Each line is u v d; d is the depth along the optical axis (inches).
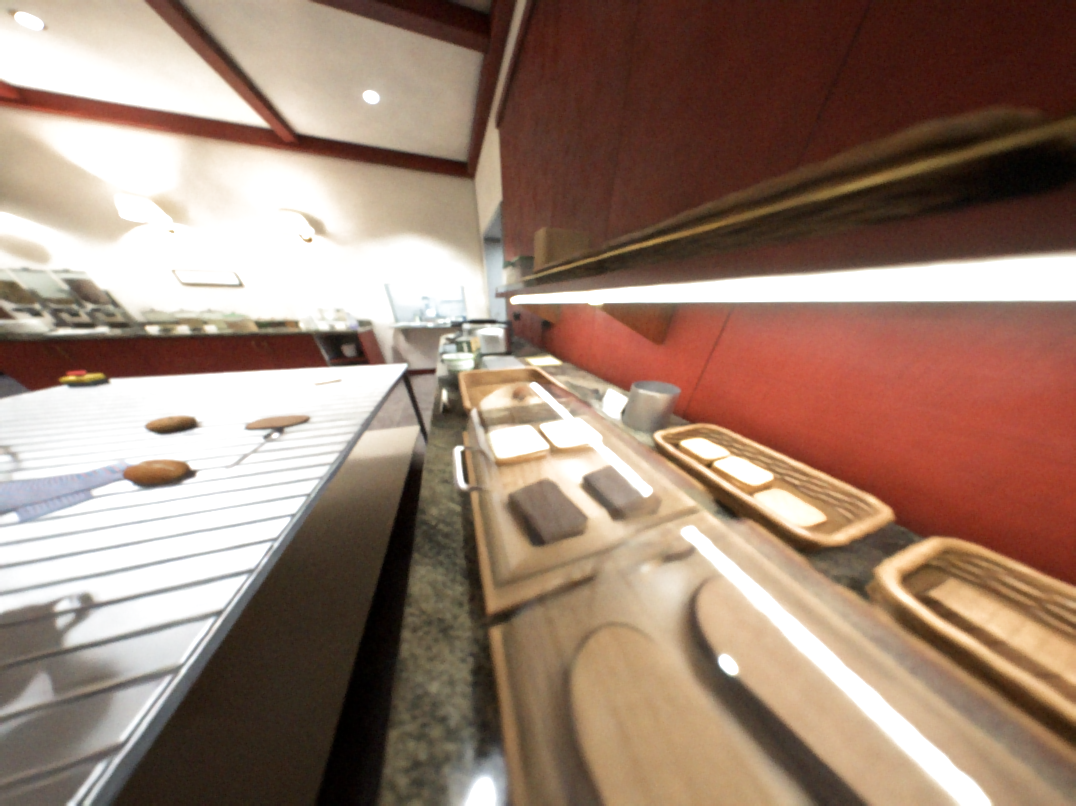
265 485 19.37
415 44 52.25
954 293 5.82
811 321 14.76
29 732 8.22
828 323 14.12
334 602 27.48
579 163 33.28
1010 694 6.78
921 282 6.19
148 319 95.34
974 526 11.01
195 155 78.36
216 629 11.23
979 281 5.52
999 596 9.67
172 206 82.44
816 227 6.87
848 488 13.16
